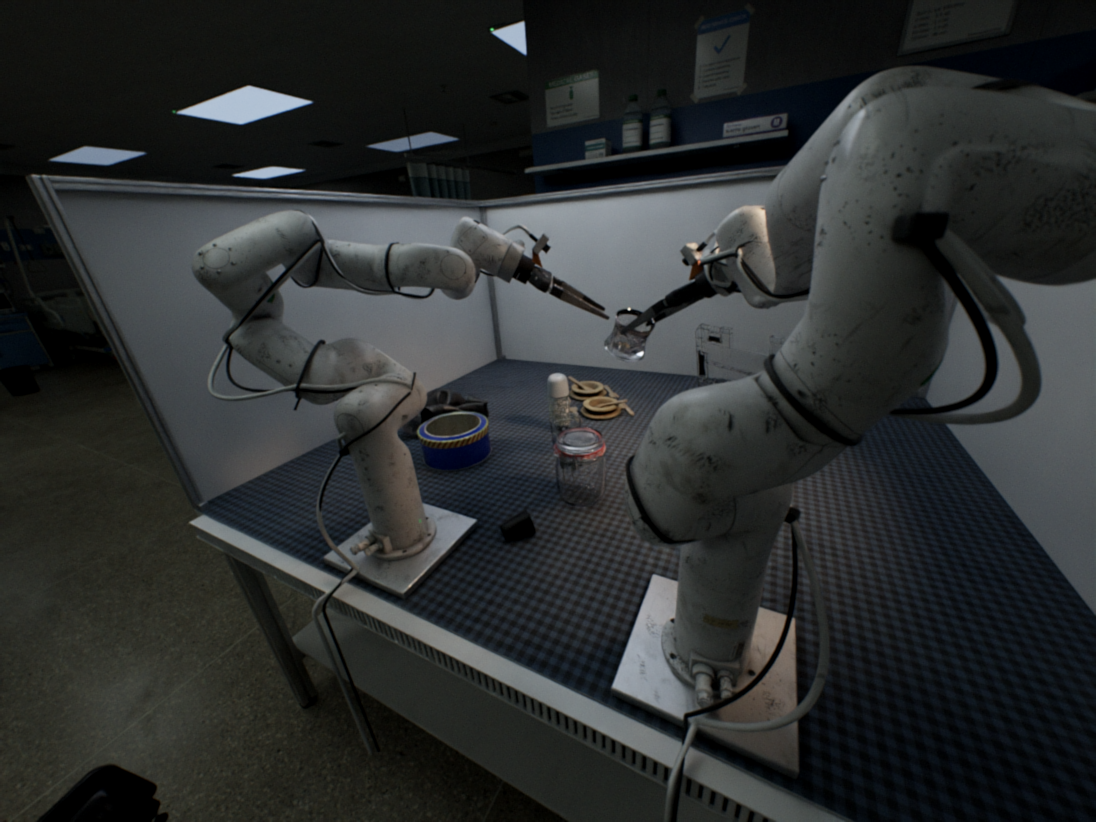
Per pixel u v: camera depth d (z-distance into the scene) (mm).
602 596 666
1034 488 743
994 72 1491
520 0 2475
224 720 1248
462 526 825
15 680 1412
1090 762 432
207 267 608
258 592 1091
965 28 1480
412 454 1153
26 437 3439
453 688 1061
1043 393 757
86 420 3726
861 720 480
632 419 1276
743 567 434
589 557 747
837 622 598
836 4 1598
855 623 595
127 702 1317
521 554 765
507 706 1012
